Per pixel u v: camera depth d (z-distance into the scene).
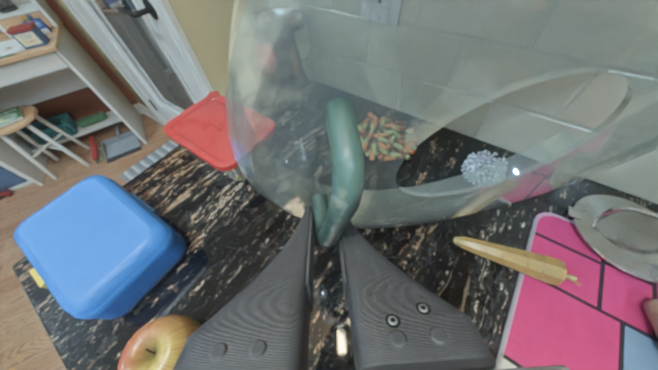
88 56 1.620
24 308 1.204
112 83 1.792
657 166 0.322
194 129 0.415
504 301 0.293
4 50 1.242
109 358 0.286
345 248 0.104
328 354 0.274
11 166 1.513
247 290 0.087
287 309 0.078
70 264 0.283
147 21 0.899
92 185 0.352
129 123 1.707
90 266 0.280
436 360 0.061
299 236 0.114
